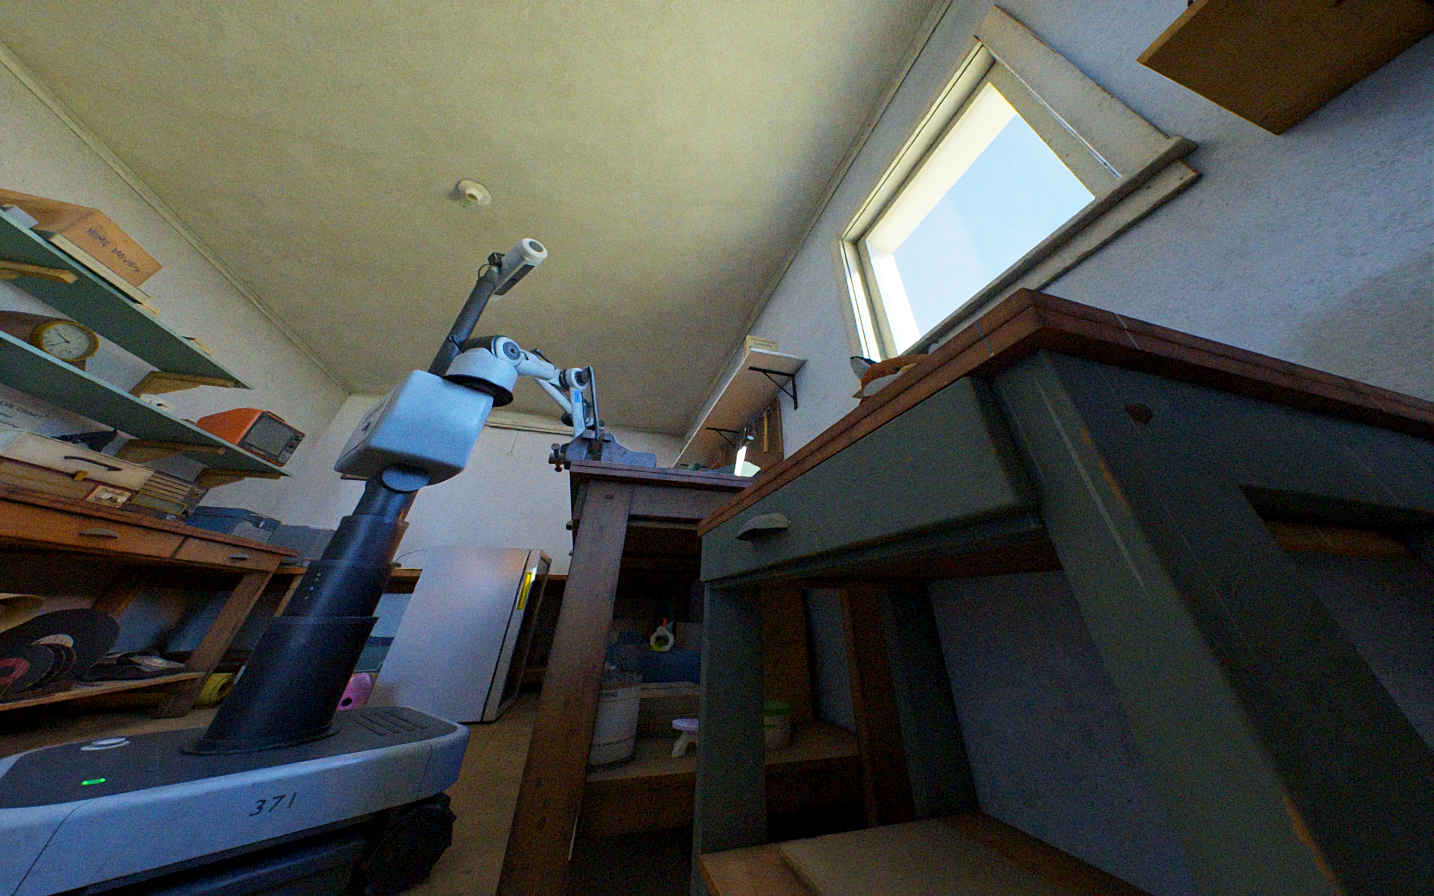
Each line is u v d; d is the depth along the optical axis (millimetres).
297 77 1335
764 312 2259
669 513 889
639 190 1687
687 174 1624
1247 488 210
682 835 825
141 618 2033
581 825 625
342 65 1305
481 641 1770
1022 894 419
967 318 848
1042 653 603
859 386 1142
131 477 1380
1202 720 139
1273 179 471
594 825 629
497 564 1943
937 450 251
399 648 1693
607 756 709
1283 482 219
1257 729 129
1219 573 164
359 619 835
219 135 1499
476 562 1927
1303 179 449
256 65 1306
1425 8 373
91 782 546
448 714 1621
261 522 2006
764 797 568
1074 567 184
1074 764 541
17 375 1341
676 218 1806
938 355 269
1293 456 239
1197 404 239
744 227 1846
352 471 1044
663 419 3681
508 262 1441
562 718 656
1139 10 652
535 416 3602
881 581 790
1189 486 191
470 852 763
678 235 1887
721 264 2042
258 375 2404
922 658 740
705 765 568
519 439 3460
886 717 799
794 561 410
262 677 730
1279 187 465
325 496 2841
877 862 472
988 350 233
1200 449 212
